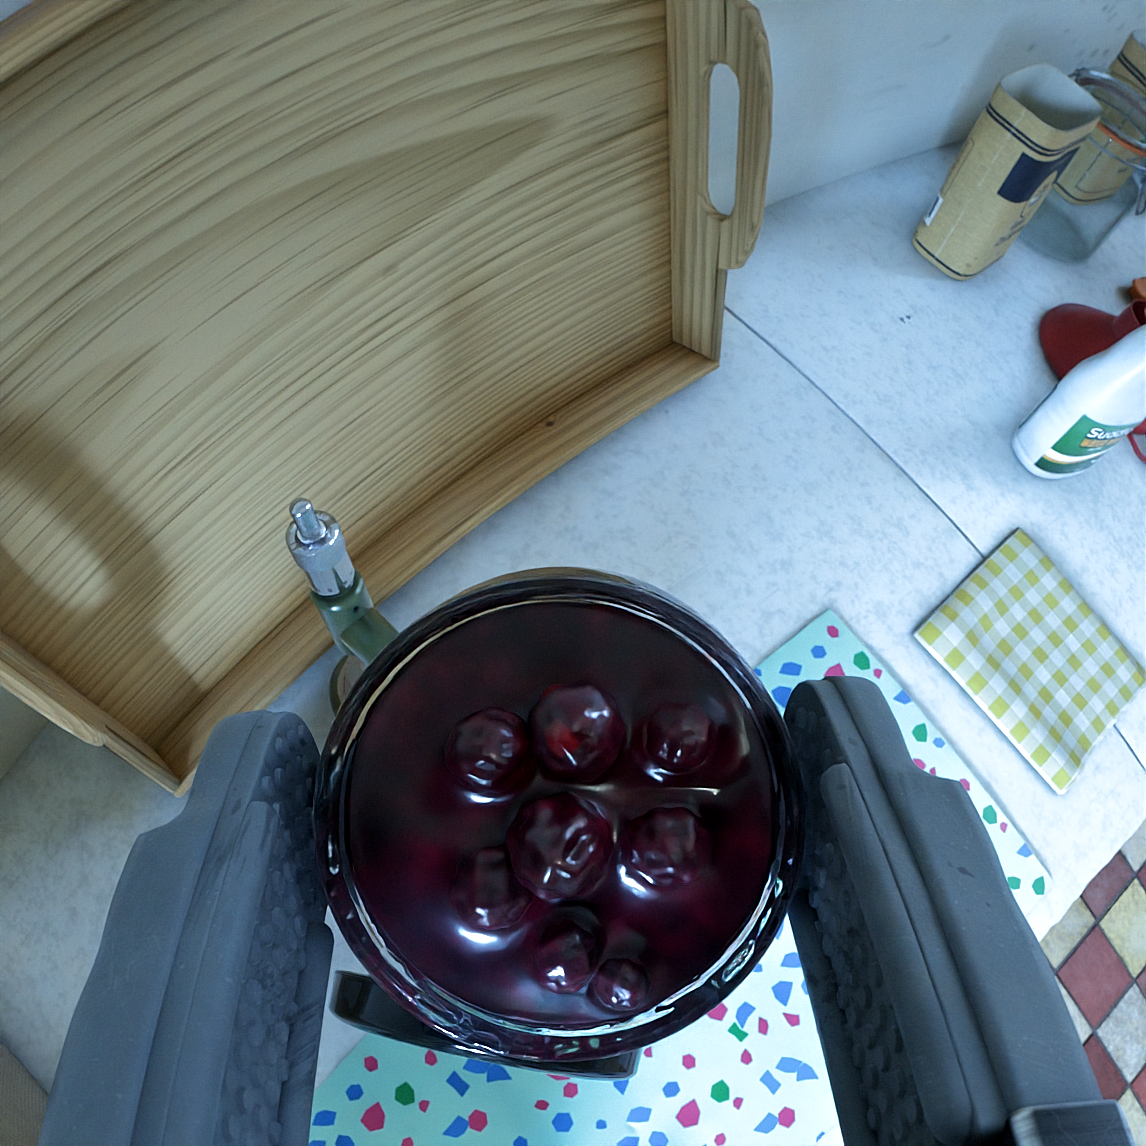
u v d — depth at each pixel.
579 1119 0.427
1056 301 0.387
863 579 0.406
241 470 0.259
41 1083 0.376
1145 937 1.329
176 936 0.065
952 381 0.390
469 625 0.080
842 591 0.406
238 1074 0.072
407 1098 0.411
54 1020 0.373
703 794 0.094
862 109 0.280
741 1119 0.442
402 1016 0.123
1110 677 0.434
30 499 0.196
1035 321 0.388
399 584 0.354
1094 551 0.425
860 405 0.386
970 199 0.304
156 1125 0.057
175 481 0.240
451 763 0.085
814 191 0.347
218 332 0.195
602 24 0.150
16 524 0.200
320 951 0.094
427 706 0.085
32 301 0.137
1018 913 0.070
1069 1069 0.062
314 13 0.104
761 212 0.238
